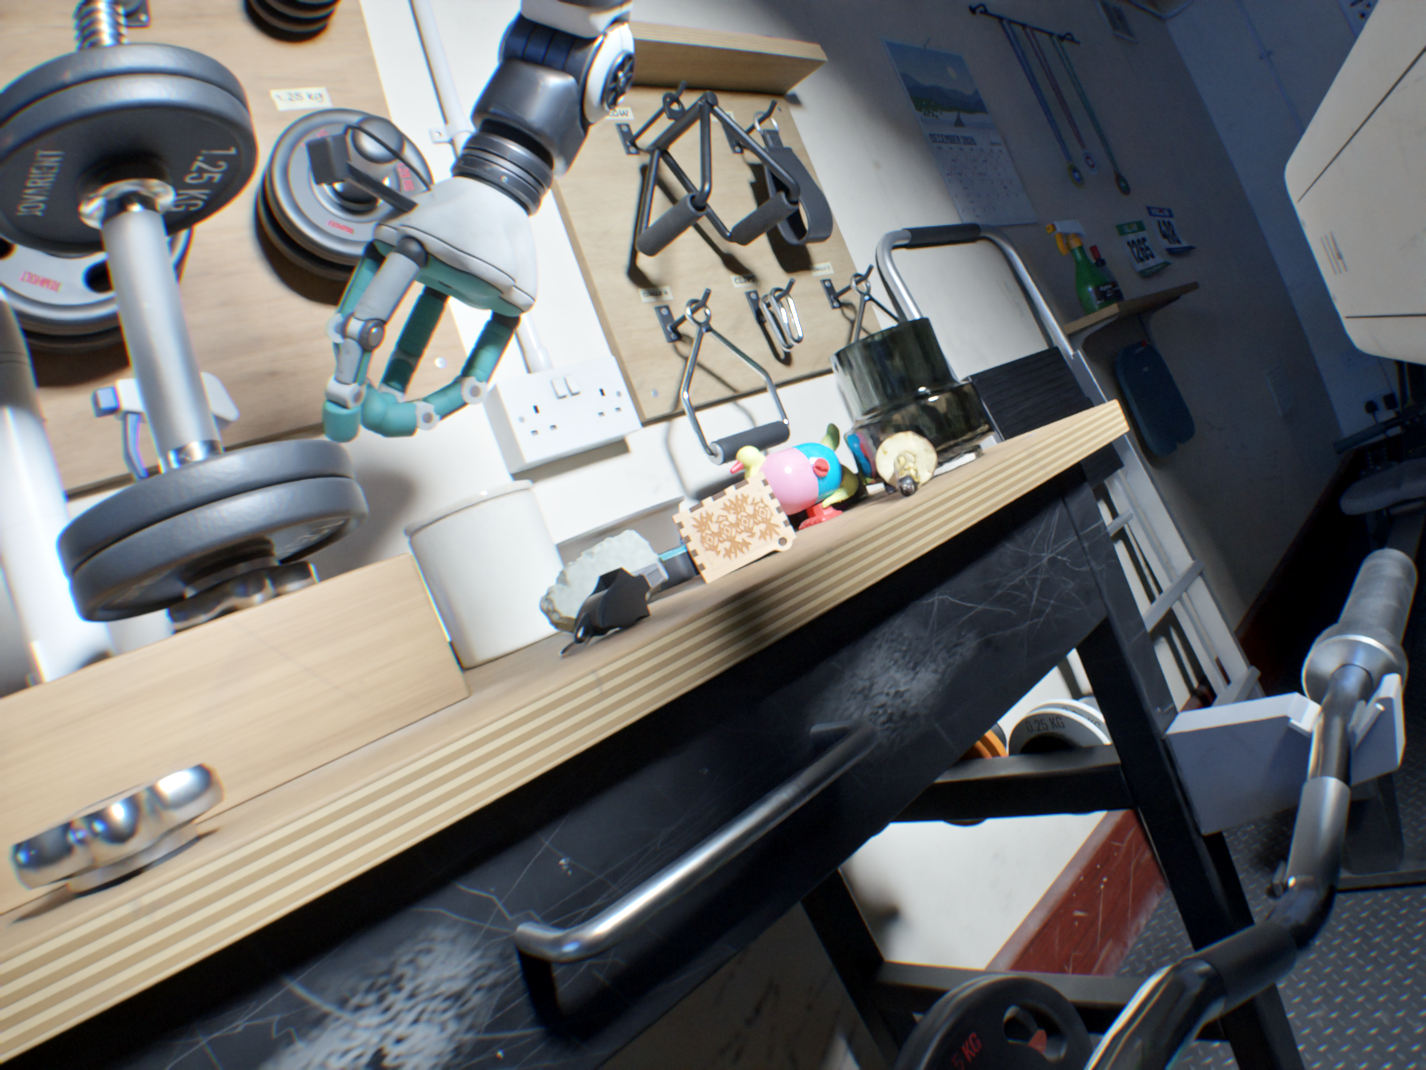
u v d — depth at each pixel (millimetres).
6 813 199
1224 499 2202
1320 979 1054
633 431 930
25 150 252
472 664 524
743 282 1149
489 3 976
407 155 761
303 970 204
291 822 198
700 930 304
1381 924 1102
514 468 841
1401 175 156
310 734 287
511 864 262
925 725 426
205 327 639
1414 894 1128
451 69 914
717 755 336
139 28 629
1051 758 674
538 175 499
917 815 741
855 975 862
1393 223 176
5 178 261
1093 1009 688
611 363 931
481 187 477
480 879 253
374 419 469
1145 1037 273
